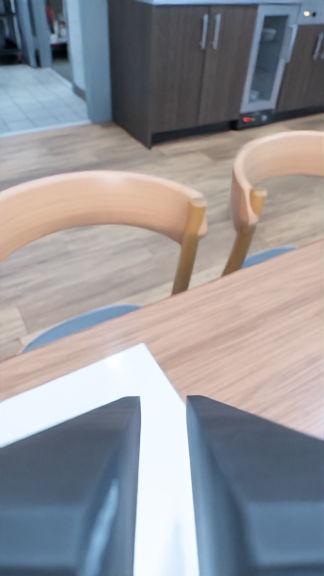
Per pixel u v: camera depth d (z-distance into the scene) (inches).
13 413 15.16
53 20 159.48
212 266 68.03
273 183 92.60
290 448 2.19
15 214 25.43
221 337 18.58
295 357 17.85
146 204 28.21
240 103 109.63
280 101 116.87
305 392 16.46
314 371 17.29
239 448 2.22
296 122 126.00
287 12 98.80
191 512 12.76
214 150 105.73
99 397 15.86
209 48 93.91
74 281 63.66
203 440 2.80
